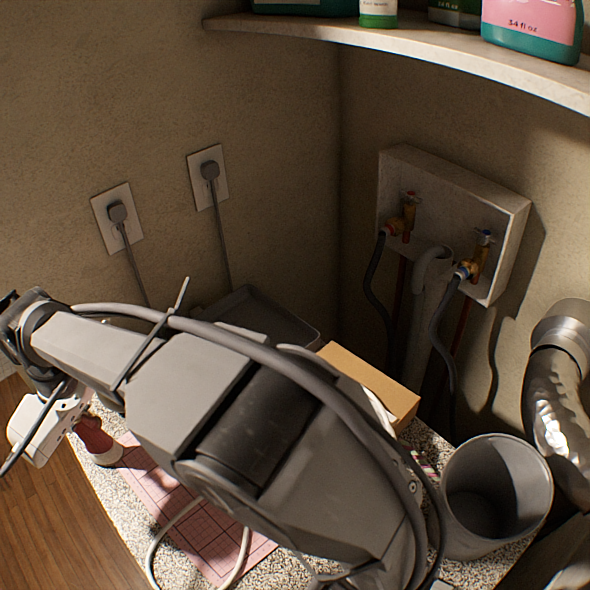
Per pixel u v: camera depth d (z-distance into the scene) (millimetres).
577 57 318
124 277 754
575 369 568
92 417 567
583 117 486
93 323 287
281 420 193
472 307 867
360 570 194
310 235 1035
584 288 625
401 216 900
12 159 504
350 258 1126
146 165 667
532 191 626
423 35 373
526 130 577
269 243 959
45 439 417
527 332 774
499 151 639
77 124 547
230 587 483
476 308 859
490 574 466
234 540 531
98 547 1308
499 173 662
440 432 1180
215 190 768
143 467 614
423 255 779
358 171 937
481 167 685
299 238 1015
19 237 573
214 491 185
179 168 712
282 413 195
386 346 1193
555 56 319
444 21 445
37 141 517
